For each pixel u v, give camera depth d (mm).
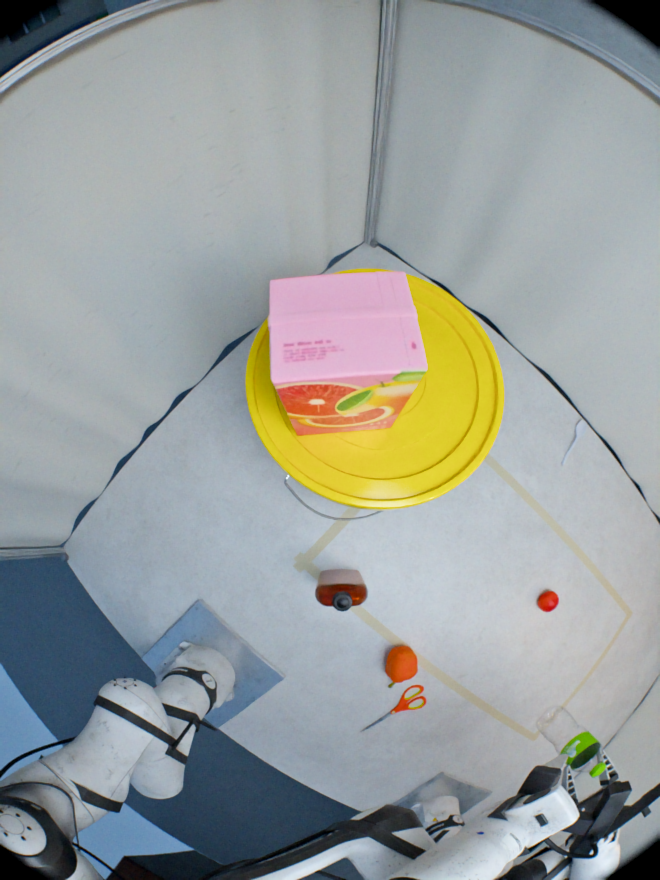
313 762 591
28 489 508
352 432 387
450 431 386
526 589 676
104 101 162
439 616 675
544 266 543
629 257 346
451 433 385
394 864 118
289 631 679
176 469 762
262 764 1240
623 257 357
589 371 648
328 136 458
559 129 254
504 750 564
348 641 671
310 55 252
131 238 371
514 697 609
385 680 645
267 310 821
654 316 384
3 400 355
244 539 725
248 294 701
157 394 719
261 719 626
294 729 618
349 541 719
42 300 319
